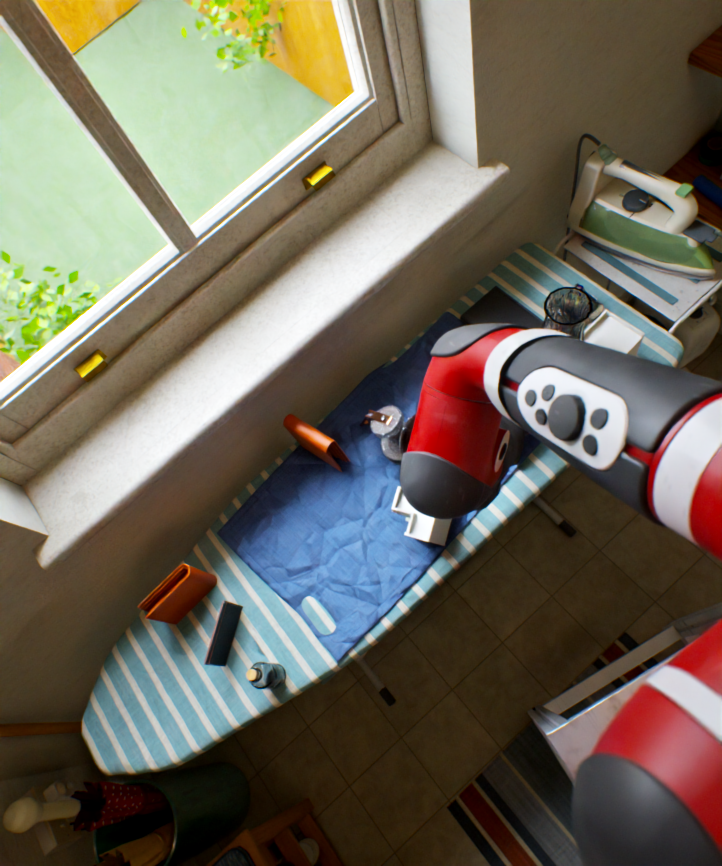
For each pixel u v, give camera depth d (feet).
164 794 4.444
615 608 5.545
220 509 3.865
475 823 5.166
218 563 3.426
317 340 3.080
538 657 5.542
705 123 4.652
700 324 5.514
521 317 3.493
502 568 5.910
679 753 0.710
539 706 5.003
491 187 3.155
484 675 5.591
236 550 3.418
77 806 3.819
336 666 3.077
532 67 2.921
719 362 6.165
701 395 1.094
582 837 0.806
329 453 3.467
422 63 2.929
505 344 1.562
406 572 3.148
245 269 3.094
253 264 3.107
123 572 3.626
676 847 0.657
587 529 5.860
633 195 3.402
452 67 2.773
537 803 5.117
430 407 1.894
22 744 4.310
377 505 3.323
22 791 4.592
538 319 3.471
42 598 3.274
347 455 3.478
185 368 3.143
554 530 5.929
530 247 3.727
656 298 3.466
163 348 3.098
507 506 3.164
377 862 5.238
